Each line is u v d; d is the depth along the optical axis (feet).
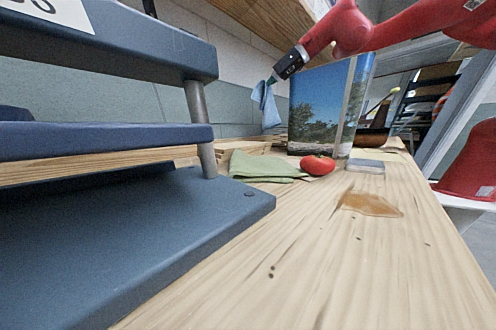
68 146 0.168
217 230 0.306
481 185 1.189
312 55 1.294
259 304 0.223
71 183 0.525
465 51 5.797
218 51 1.501
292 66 1.392
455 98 5.249
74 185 0.532
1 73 0.749
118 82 1.059
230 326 0.199
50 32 0.228
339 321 0.201
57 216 0.372
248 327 0.198
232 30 1.535
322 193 0.592
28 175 0.843
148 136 0.221
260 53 1.894
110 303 0.186
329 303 0.222
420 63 11.106
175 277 0.252
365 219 0.419
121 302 0.196
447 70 7.127
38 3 0.211
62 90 0.898
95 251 0.258
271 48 2.002
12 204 0.445
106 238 0.289
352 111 0.989
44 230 0.319
